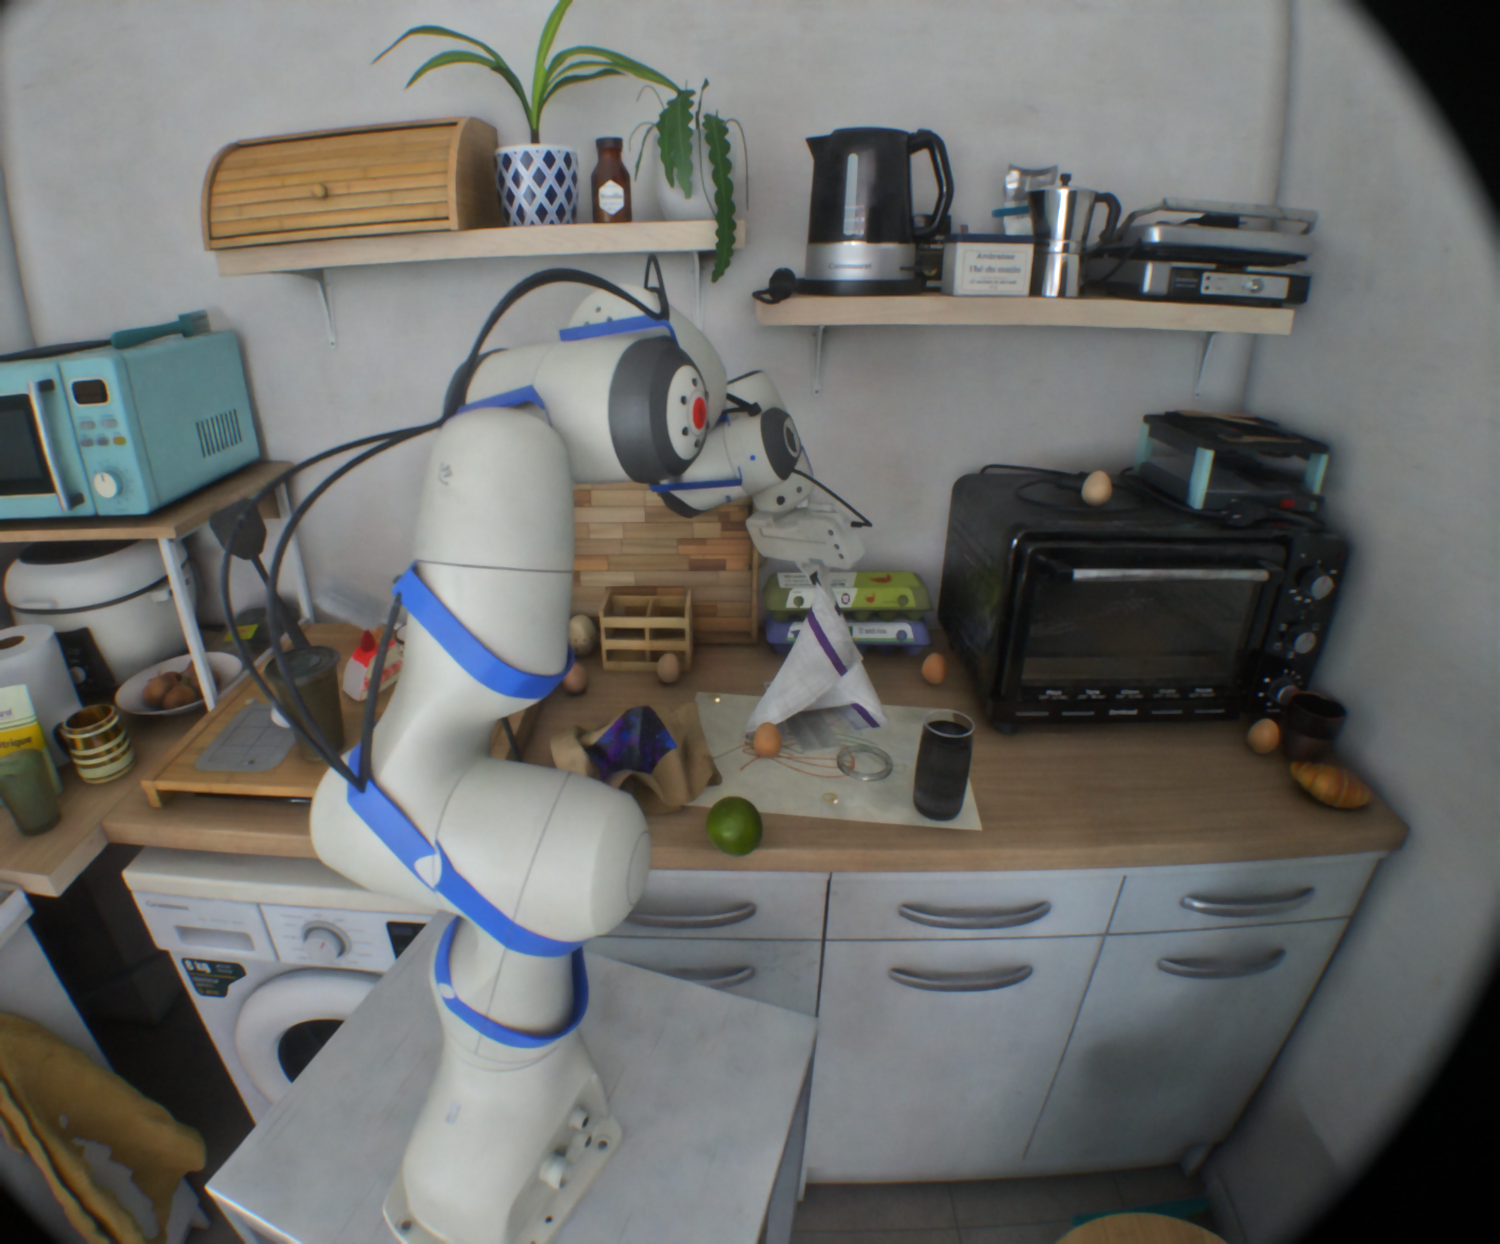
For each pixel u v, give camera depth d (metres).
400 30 1.164
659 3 1.137
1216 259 1.062
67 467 1.088
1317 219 1.091
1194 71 1.122
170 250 1.315
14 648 1.092
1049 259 1.088
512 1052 0.574
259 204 1.053
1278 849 0.947
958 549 1.332
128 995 1.657
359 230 1.053
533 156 1.084
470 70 1.187
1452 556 0.874
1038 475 1.338
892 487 1.430
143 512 1.111
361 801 0.510
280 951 1.074
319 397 1.414
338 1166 0.629
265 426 1.440
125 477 1.090
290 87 1.202
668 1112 0.684
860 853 0.973
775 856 0.981
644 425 0.535
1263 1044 1.130
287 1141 0.648
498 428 0.498
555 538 0.515
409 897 0.526
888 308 1.097
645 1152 0.649
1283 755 1.104
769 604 1.397
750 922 1.049
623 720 1.121
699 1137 0.661
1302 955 1.046
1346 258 1.038
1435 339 0.880
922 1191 1.368
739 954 1.075
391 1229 0.581
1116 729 1.193
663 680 1.353
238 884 1.024
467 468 0.493
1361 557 1.046
